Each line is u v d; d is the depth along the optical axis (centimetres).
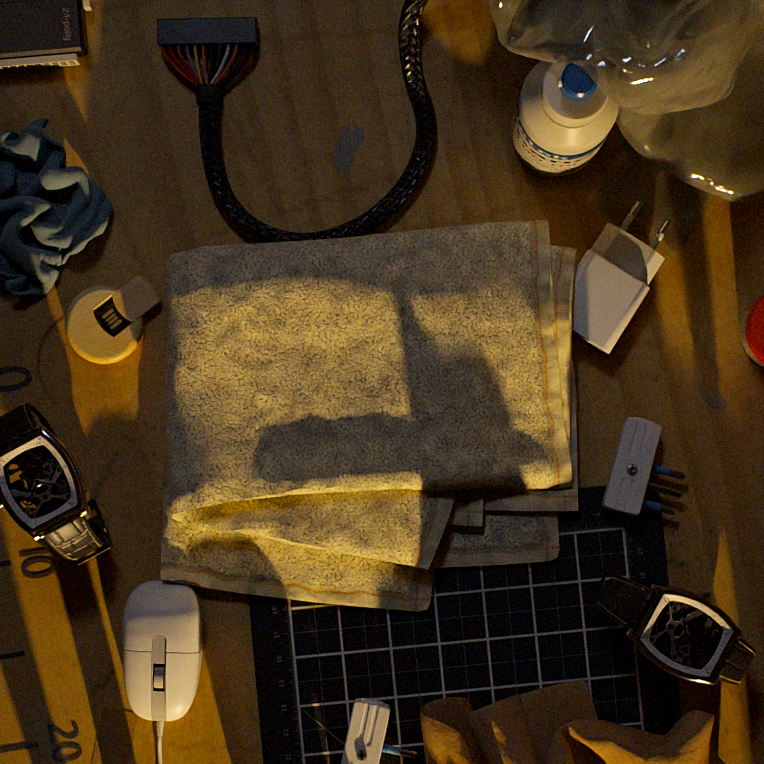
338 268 100.2
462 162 104.0
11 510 96.1
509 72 104.2
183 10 104.3
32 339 103.8
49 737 103.1
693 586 103.3
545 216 103.9
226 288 99.7
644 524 103.2
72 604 103.3
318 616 103.0
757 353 101.0
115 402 103.7
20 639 103.3
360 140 104.0
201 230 104.0
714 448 103.5
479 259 101.6
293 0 104.3
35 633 103.3
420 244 101.5
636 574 103.1
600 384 103.7
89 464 103.6
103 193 103.7
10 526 103.5
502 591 103.1
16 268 103.2
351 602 102.5
